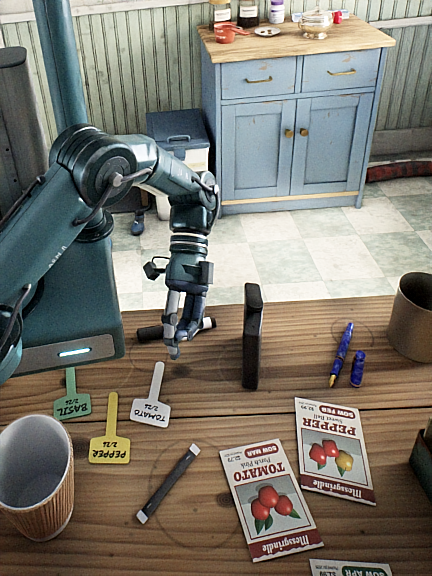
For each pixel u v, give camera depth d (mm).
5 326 520
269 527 543
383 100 2209
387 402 652
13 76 688
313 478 581
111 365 748
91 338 652
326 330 760
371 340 736
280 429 637
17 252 532
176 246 698
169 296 664
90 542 552
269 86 1812
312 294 1706
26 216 546
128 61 2217
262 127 1908
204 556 529
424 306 731
